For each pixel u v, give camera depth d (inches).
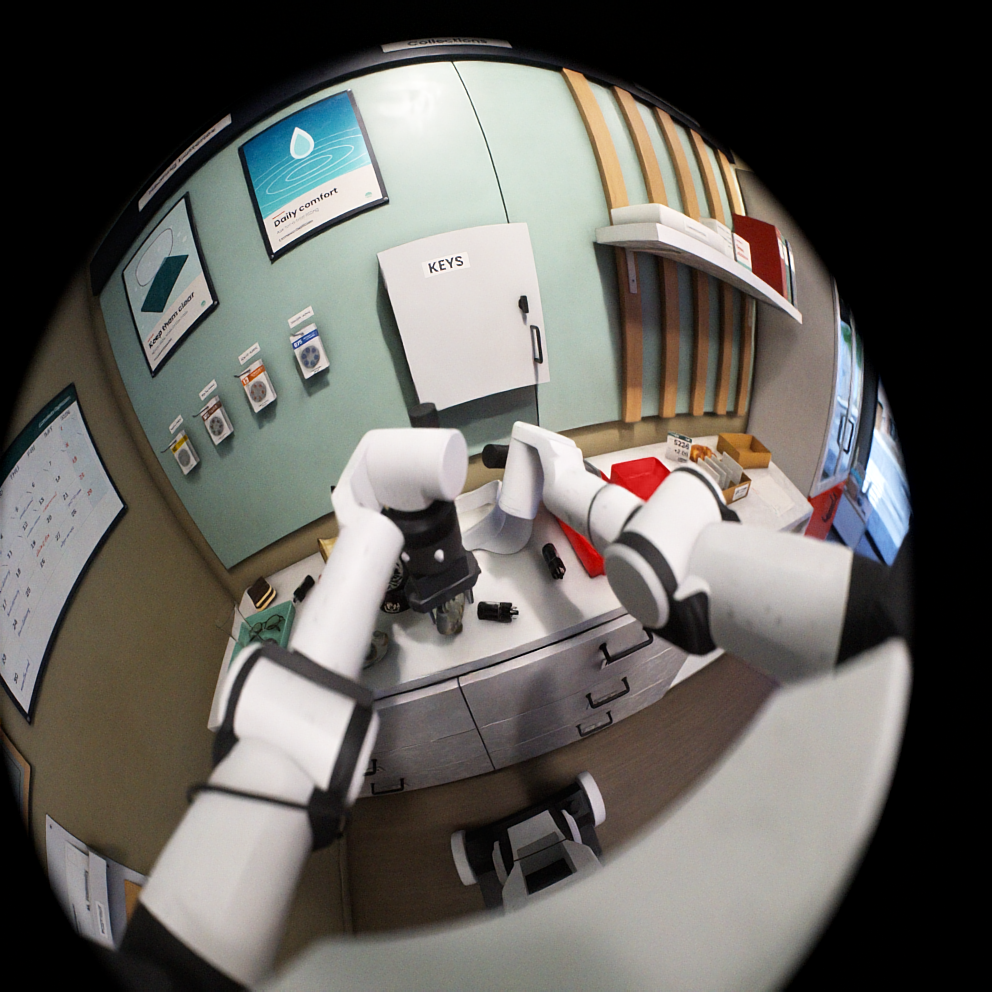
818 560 2.75
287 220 10.65
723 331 17.41
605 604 19.94
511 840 20.53
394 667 21.70
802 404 13.32
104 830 6.91
